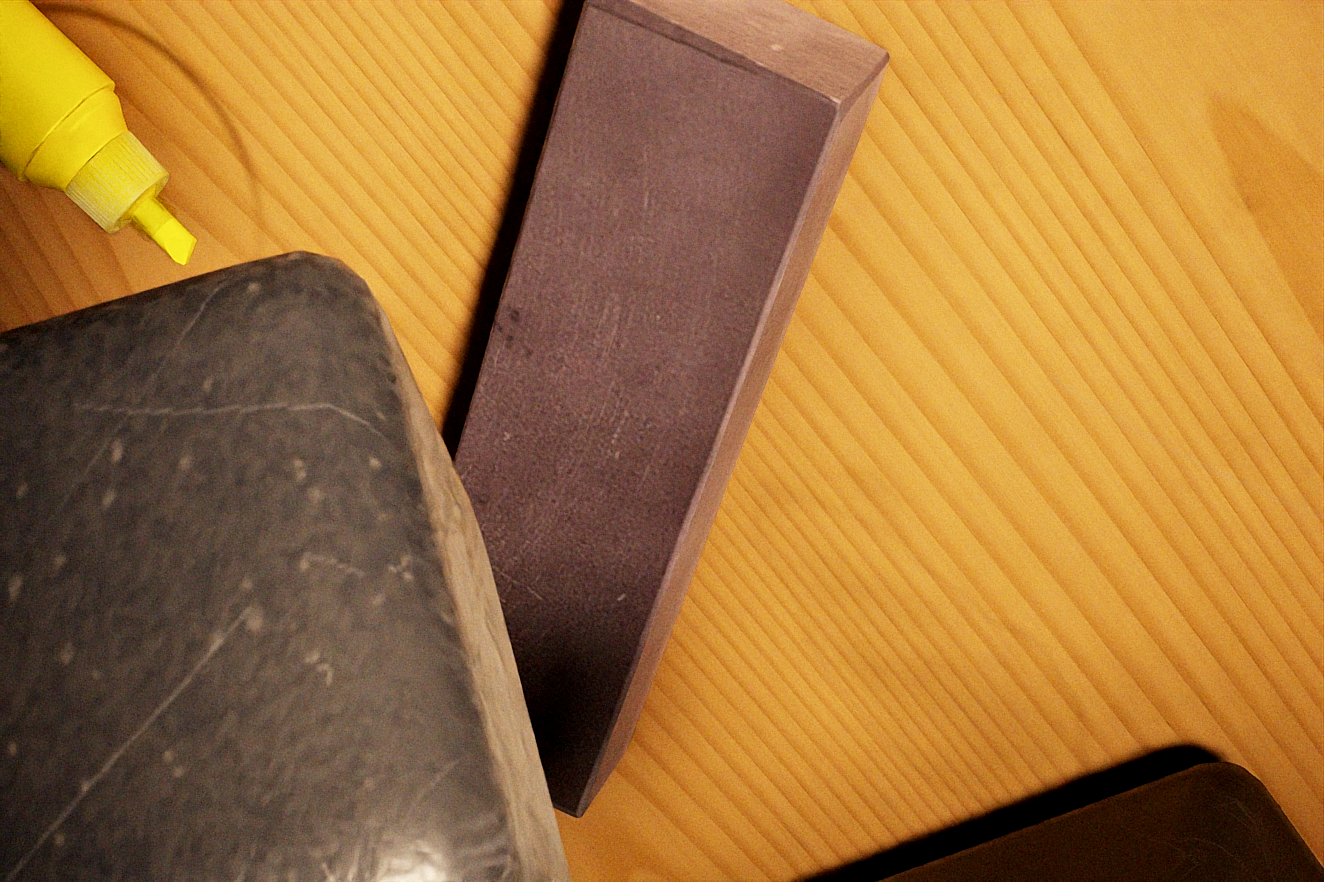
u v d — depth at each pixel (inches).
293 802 2.72
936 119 13.77
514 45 14.61
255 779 2.74
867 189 14.17
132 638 2.83
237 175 15.95
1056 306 14.07
